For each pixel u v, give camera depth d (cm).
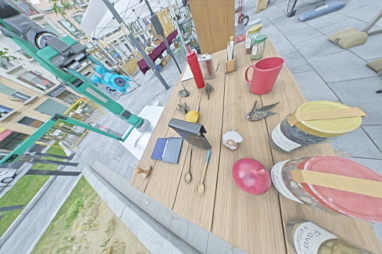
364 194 7.3
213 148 28.7
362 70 77.4
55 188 234.0
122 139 77.4
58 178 262.3
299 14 171.8
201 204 22.2
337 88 79.3
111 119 324.4
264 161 21.3
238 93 36.0
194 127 18.7
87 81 27.5
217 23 84.5
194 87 52.4
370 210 6.9
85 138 352.7
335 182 8.4
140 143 78.0
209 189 23.2
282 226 15.4
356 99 69.3
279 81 30.8
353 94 71.8
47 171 151.9
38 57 27.5
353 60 85.1
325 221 13.4
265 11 257.0
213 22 84.5
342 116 10.6
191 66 39.0
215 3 73.5
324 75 90.5
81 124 54.3
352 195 7.6
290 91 27.2
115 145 206.9
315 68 98.8
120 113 68.7
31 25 19.7
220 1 71.9
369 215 6.8
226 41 95.5
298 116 12.9
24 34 19.6
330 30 117.5
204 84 47.8
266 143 23.0
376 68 71.1
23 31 19.2
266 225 16.0
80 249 88.4
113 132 196.1
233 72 44.6
